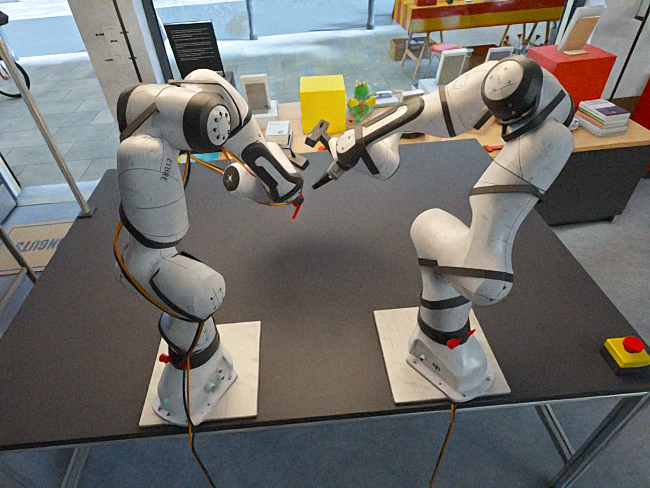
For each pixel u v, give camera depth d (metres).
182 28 1.991
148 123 0.705
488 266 0.751
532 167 0.718
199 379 0.946
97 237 1.537
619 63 2.746
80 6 2.265
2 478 1.100
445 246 0.818
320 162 1.867
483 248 0.761
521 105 0.709
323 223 1.519
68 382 1.068
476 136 2.337
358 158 1.012
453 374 0.942
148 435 0.964
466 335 0.937
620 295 2.152
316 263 1.357
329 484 1.546
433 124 0.903
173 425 0.963
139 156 0.666
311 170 1.818
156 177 0.685
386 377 1.024
